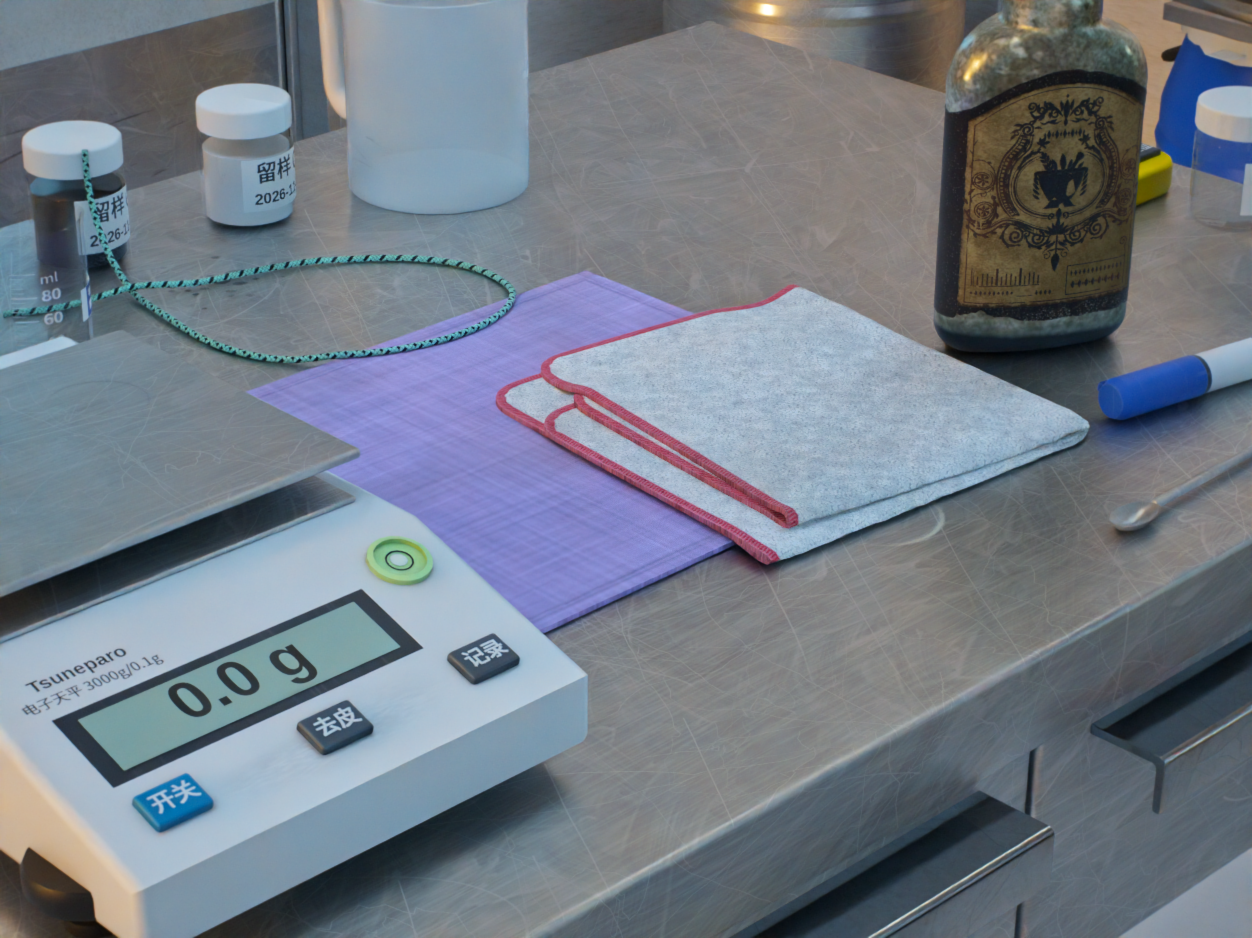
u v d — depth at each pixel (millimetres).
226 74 3422
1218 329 1230
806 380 1151
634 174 1402
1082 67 1145
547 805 885
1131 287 1273
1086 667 997
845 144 1444
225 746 830
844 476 1073
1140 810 1077
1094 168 1168
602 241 1320
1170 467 1106
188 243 1315
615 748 916
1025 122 1150
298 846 819
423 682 869
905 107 1497
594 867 854
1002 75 1141
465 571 914
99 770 811
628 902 850
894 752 927
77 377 989
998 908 956
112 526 887
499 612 902
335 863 833
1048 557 1037
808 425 1113
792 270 1289
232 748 830
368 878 848
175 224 1337
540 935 825
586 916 837
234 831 804
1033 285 1183
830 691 949
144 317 1235
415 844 865
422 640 884
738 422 1115
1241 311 1248
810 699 944
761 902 900
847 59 3339
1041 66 1141
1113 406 1139
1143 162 1372
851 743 919
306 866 825
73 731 821
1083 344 1214
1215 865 1137
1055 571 1027
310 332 1221
